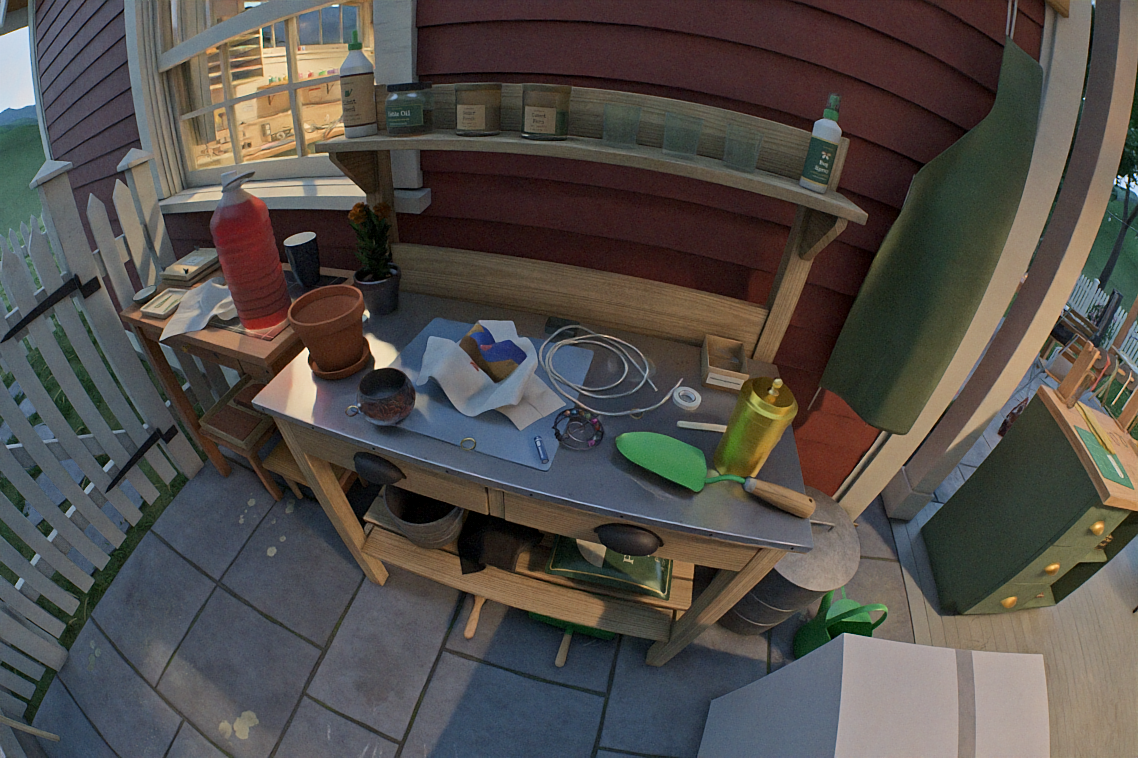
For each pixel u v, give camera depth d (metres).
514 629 1.052
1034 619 0.827
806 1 0.424
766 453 0.509
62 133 0.904
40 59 0.629
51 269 0.610
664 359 0.763
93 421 0.835
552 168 0.743
